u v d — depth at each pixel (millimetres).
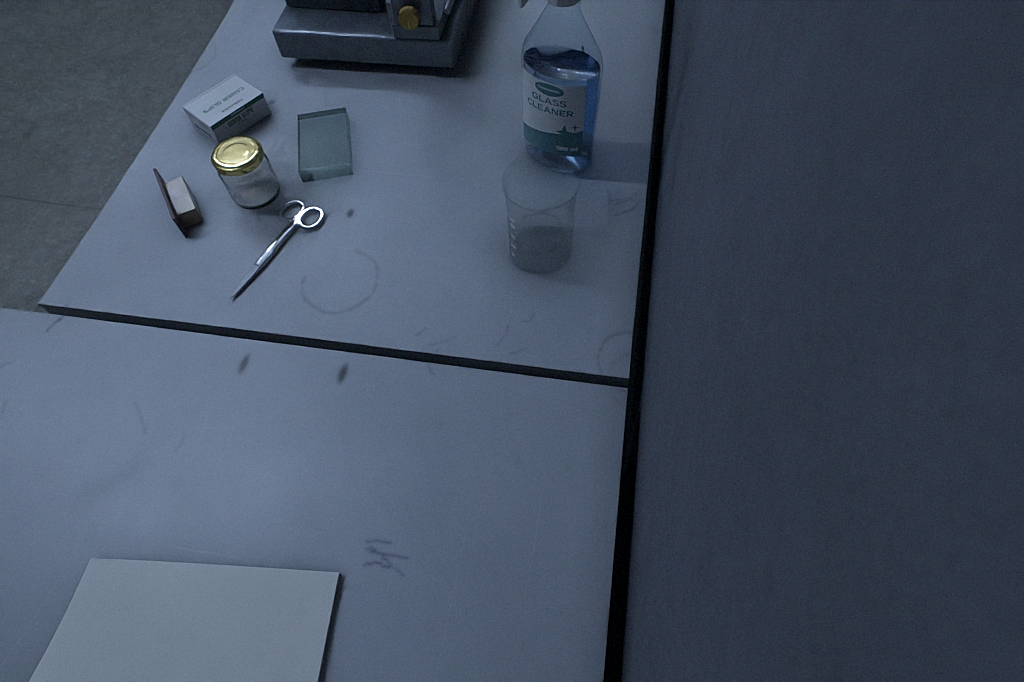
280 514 540
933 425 104
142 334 644
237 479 558
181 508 548
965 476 95
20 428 598
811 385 160
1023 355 88
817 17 202
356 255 679
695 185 423
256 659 478
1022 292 90
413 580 505
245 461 566
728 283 276
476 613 490
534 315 626
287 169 752
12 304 1715
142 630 494
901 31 142
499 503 532
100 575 518
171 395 606
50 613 513
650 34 836
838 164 162
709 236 341
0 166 1981
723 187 319
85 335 648
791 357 179
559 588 495
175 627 494
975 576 92
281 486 552
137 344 638
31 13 2348
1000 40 109
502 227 686
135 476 566
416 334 623
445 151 751
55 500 560
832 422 144
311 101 812
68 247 1808
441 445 562
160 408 599
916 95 128
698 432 299
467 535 520
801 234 184
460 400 583
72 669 485
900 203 126
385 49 800
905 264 120
